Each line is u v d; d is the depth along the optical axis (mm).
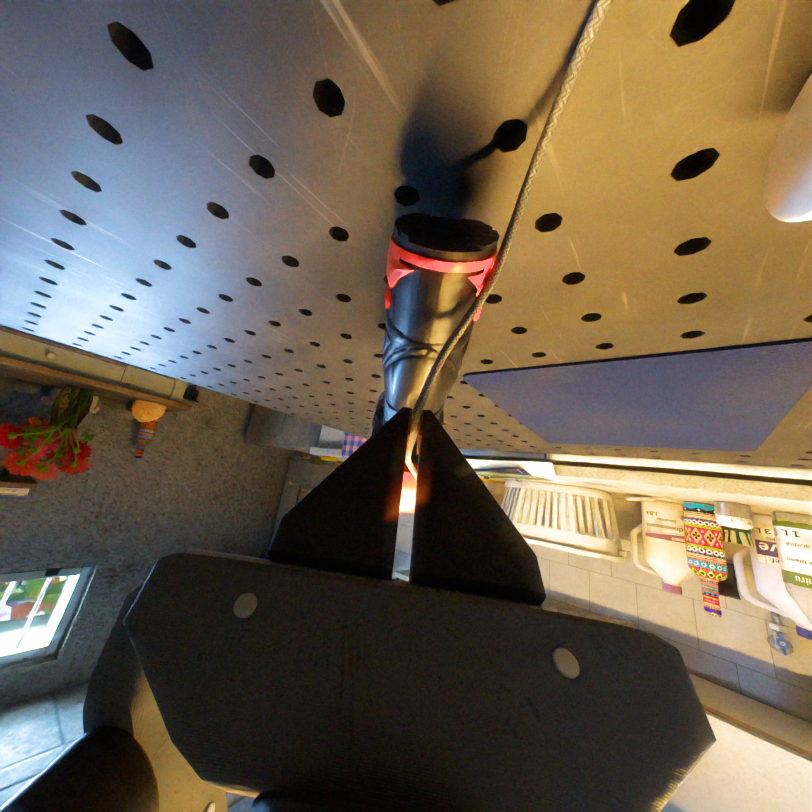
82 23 130
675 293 209
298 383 555
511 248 194
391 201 176
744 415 373
